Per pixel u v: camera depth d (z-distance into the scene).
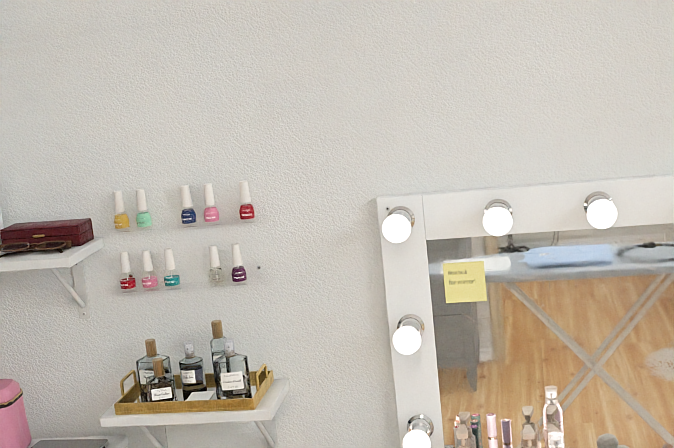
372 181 2.112
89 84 2.159
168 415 2.076
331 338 2.187
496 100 2.046
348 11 2.054
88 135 2.180
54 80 2.168
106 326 2.256
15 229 2.156
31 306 2.272
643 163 2.028
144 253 2.175
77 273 2.236
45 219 2.229
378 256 2.139
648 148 2.021
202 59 2.114
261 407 2.064
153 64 2.131
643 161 2.027
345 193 2.124
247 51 2.098
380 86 2.073
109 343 2.262
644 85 2.000
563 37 2.005
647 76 1.996
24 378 2.307
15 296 2.273
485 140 2.064
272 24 2.081
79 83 2.161
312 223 2.146
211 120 2.136
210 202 2.132
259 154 2.135
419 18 2.037
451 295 2.099
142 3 2.110
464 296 2.095
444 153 2.080
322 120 2.103
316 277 2.167
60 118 2.182
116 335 2.256
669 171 2.024
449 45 2.039
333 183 2.124
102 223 2.212
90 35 2.139
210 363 2.237
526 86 2.032
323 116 2.101
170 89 2.136
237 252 2.146
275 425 2.236
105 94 2.158
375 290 2.154
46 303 2.266
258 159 2.137
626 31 1.986
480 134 2.063
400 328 2.036
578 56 2.008
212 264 2.156
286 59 2.090
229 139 2.138
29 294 2.267
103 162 2.186
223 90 2.120
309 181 2.130
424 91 2.063
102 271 2.233
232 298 2.202
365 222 2.130
